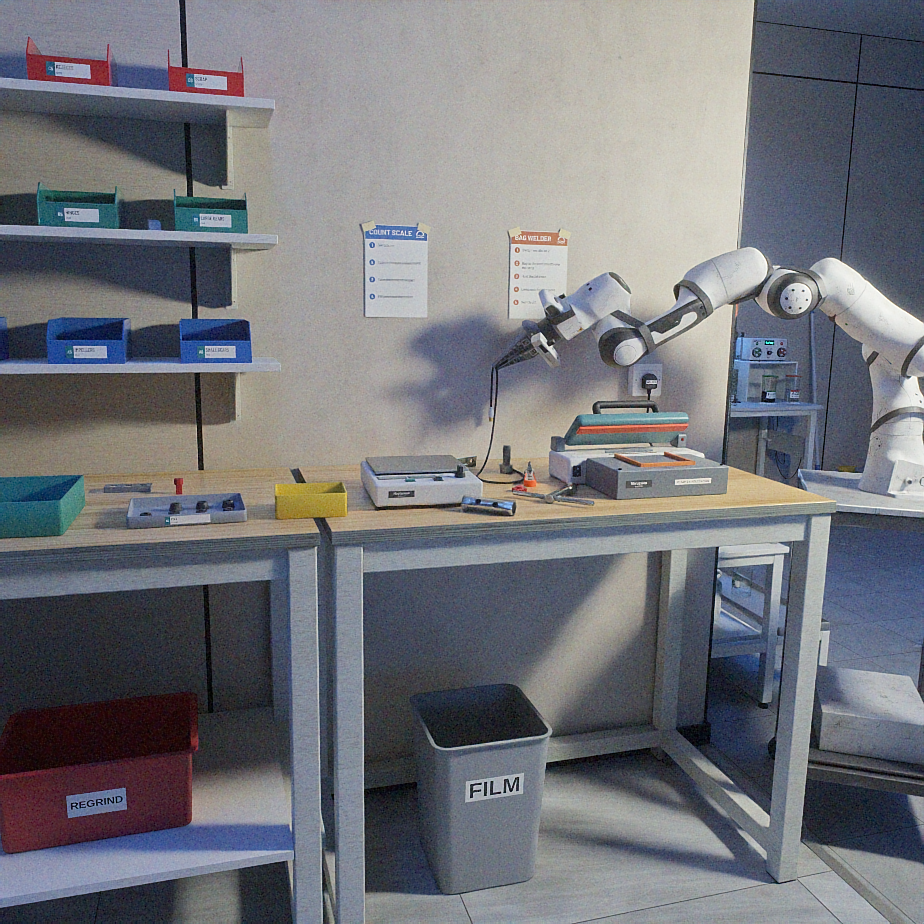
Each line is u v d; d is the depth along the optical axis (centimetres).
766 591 270.4
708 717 269.3
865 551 456.2
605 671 239.3
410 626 220.2
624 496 174.6
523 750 183.2
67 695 198.9
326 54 190.3
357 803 158.7
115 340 169.6
